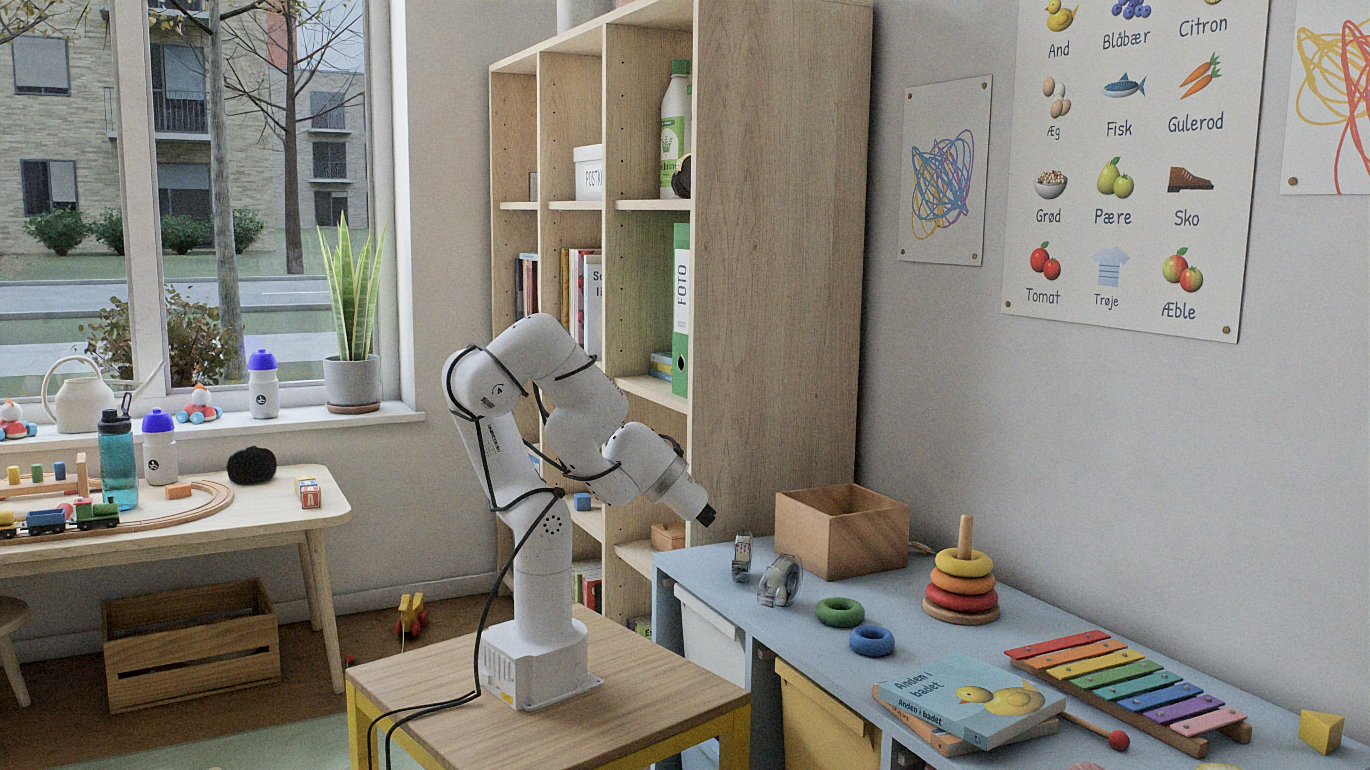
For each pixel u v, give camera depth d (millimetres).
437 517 2827
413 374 2743
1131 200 1336
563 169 2373
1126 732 1111
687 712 1339
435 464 2801
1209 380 1253
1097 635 1311
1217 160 1220
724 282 1714
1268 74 1157
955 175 1636
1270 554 1193
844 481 1899
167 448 2365
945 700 1113
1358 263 1081
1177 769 1034
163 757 1985
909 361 1773
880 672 1256
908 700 1116
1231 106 1198
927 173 1696
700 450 1744
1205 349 1255
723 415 1754
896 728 1124
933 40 1663
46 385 2393
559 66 2330
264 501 2262
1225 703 1179
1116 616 1404
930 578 1589
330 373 2683
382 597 2775
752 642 1409
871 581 1573
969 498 1658
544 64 2313
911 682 1156
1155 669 1212
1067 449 1466
